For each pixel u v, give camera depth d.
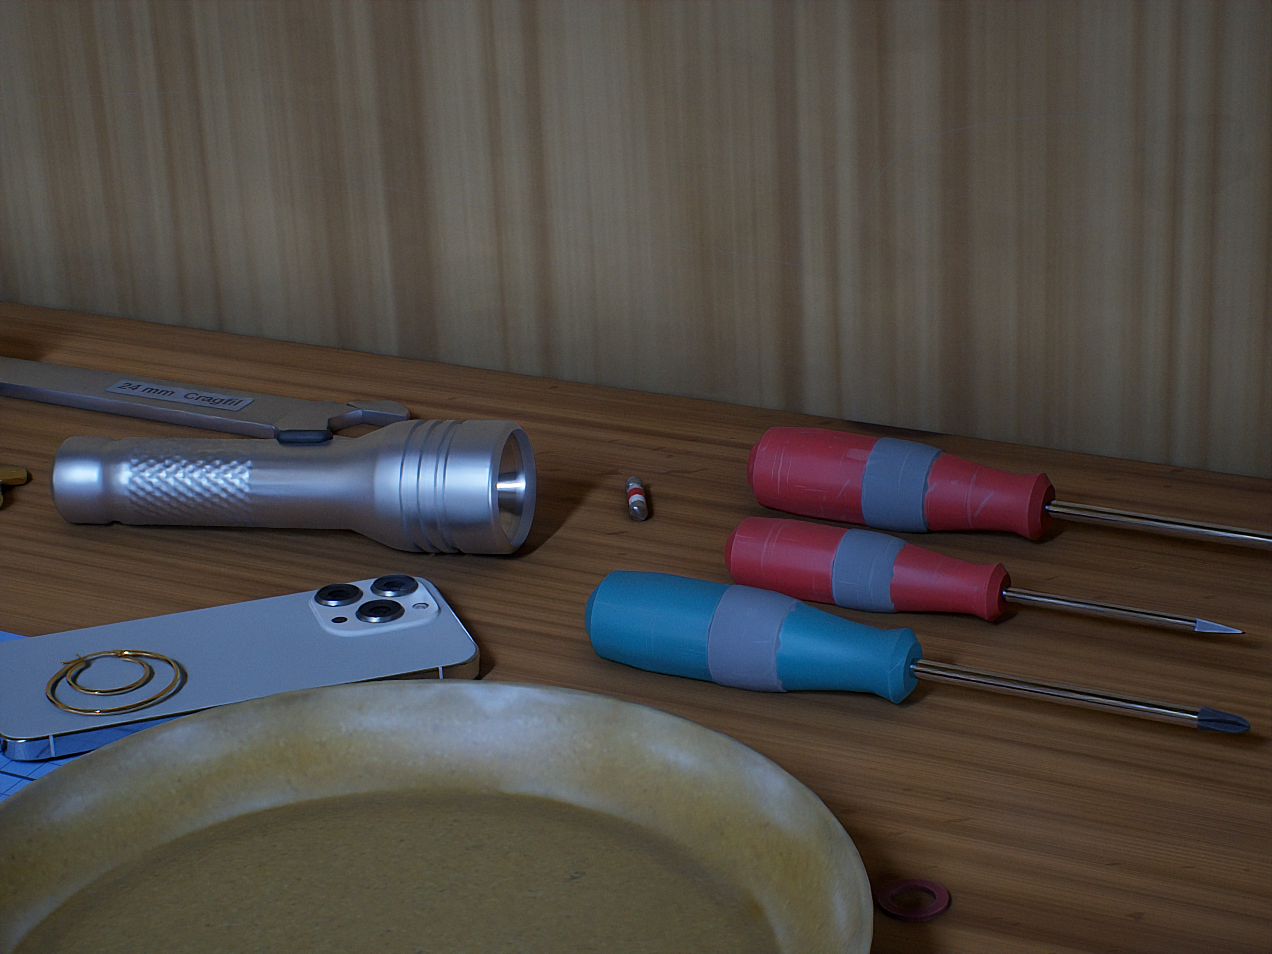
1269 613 0.916
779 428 1.000
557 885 0.774
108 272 1.208
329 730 0.827
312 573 0.976
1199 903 0.767
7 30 1.183
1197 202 0.986
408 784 0.823
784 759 0.847
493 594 0.955
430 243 1.131
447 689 0.828
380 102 1.116
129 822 0.800
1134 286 1.008
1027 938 0.756
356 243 1.147
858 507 0.979
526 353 1.131
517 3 1.073
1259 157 0.970
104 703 0.874
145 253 1.196
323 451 0.983
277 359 1.157
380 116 1.119
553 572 0.968
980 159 1.015
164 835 0.803
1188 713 0.829
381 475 0.965
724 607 0.878
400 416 1.083
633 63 1.061
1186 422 1.019
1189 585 0.936
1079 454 1.035
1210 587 0.934
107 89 1.172
